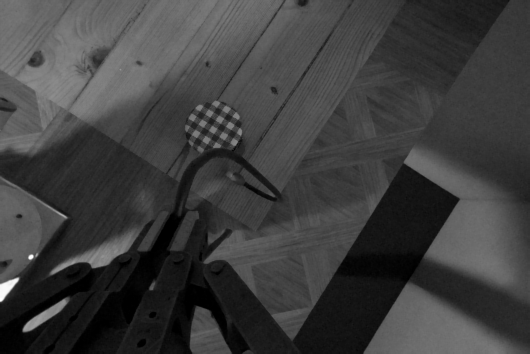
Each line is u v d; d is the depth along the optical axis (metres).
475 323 0.861
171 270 0.109
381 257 1.264
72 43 0.408
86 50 0.407
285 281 0.383
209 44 0.407
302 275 0.384
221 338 0.378
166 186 0.394
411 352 1.003
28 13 0.411
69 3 0.412
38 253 0.374
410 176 1.292
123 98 0.401
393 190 1.288
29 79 0.404
